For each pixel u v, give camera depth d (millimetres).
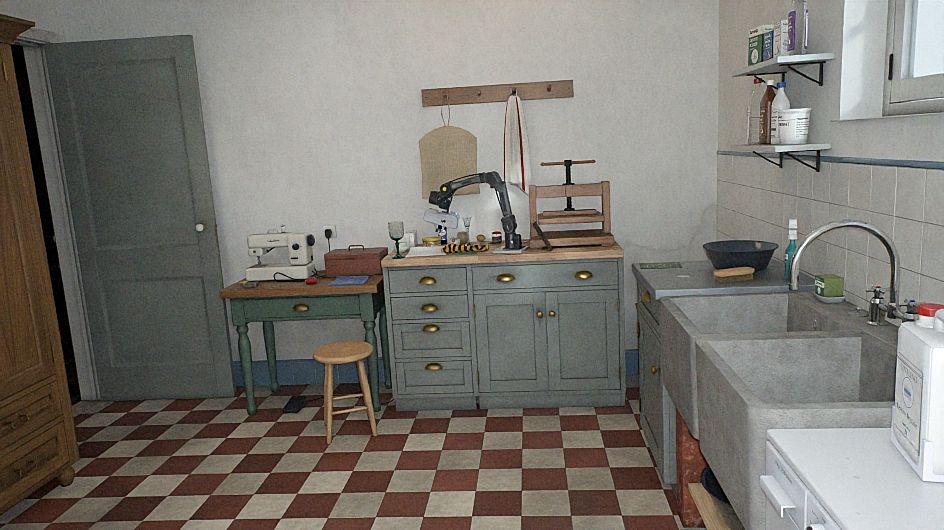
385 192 4167
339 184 4181
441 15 3960
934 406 1196
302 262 3943
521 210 4119
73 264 4219
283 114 4134
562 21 3912
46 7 4015
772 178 3088
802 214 2768
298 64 4075
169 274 4142
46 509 3020
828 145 2489
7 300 2866
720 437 1789
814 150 2572
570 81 3947
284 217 4245
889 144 2100
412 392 3793
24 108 7005
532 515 2730
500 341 3709
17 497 2882
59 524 2887
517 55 3964
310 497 2974
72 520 2912
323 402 4085
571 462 3154
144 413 4085
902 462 1295
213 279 4125
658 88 3933
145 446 3613
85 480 3270
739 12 3483
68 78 3987
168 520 2860
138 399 4303
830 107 2490
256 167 4205
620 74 3937
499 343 3711
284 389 4351
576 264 3594
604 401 3774
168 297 4172
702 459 2536
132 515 2920
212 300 4149
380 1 3974
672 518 2657
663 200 4041
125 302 4200
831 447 1367
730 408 1671
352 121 4108
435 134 4002
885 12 2352
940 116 1842
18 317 2922
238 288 3820
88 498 3093
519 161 3996
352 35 4020
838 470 1276
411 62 4020
